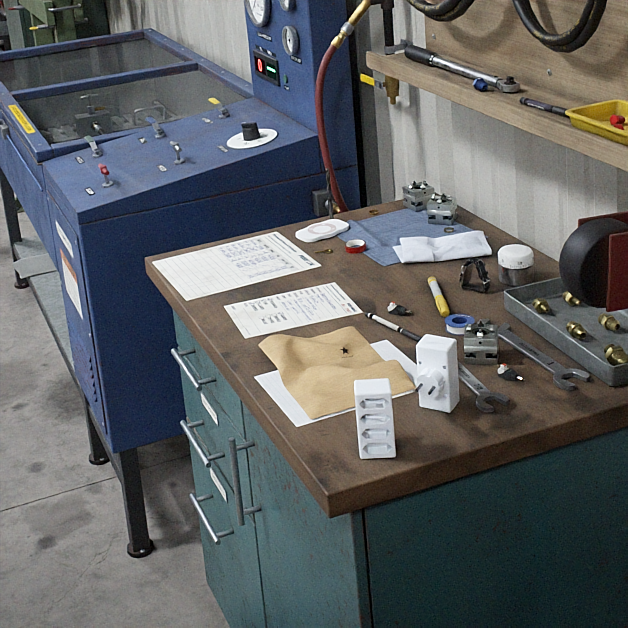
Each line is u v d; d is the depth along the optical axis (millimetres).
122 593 2664
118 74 3689
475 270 2079
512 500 1599
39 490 3100
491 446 1536
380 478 1484
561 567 1662
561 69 1942
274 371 1782
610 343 1767
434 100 2444
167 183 2566
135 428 2690
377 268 2128
